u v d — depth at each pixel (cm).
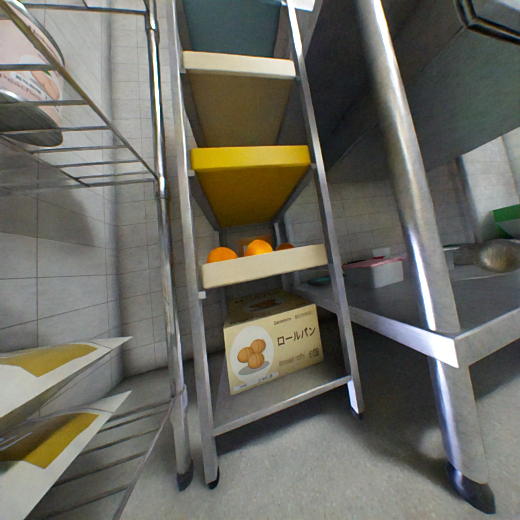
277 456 25.3
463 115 45.7
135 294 60.6
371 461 22.3
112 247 58.9
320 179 31.9
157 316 61.3
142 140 67.3
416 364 37.8
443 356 17.7
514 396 26.1
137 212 63.9
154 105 28.8
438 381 18.9
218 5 34.9
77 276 44.6
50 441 13.7
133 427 35.5
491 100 41.5
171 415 24.0
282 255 29.1
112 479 26.0
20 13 14.0
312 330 34.5
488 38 26.9
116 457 29.5
